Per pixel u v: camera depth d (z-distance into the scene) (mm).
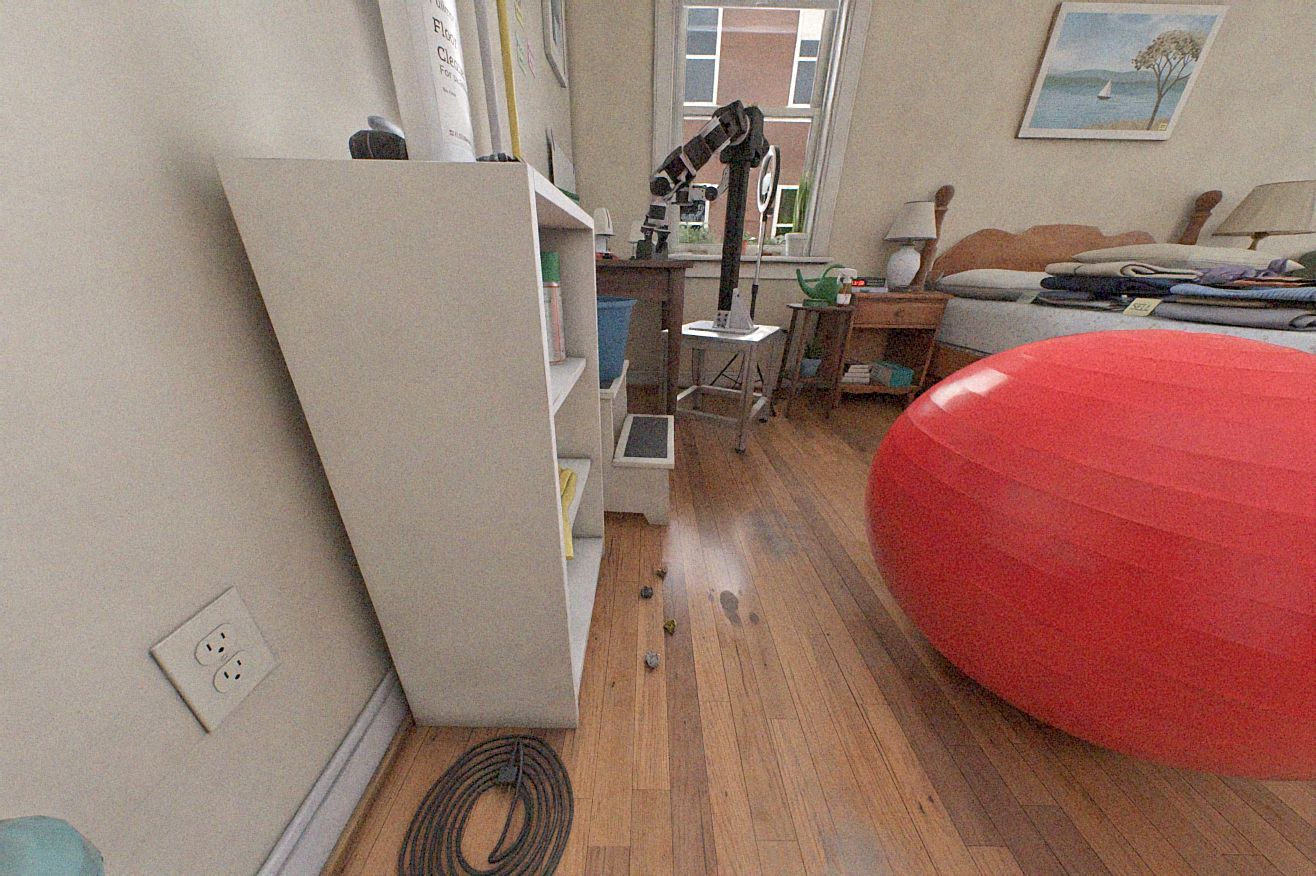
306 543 468
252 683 401
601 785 576
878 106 1913
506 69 932
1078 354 540
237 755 392
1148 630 412
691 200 1723
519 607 536
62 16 267
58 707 271
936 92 1890
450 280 368
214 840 373
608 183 2048
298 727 462
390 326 385
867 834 531
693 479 1413
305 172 334
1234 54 1828
